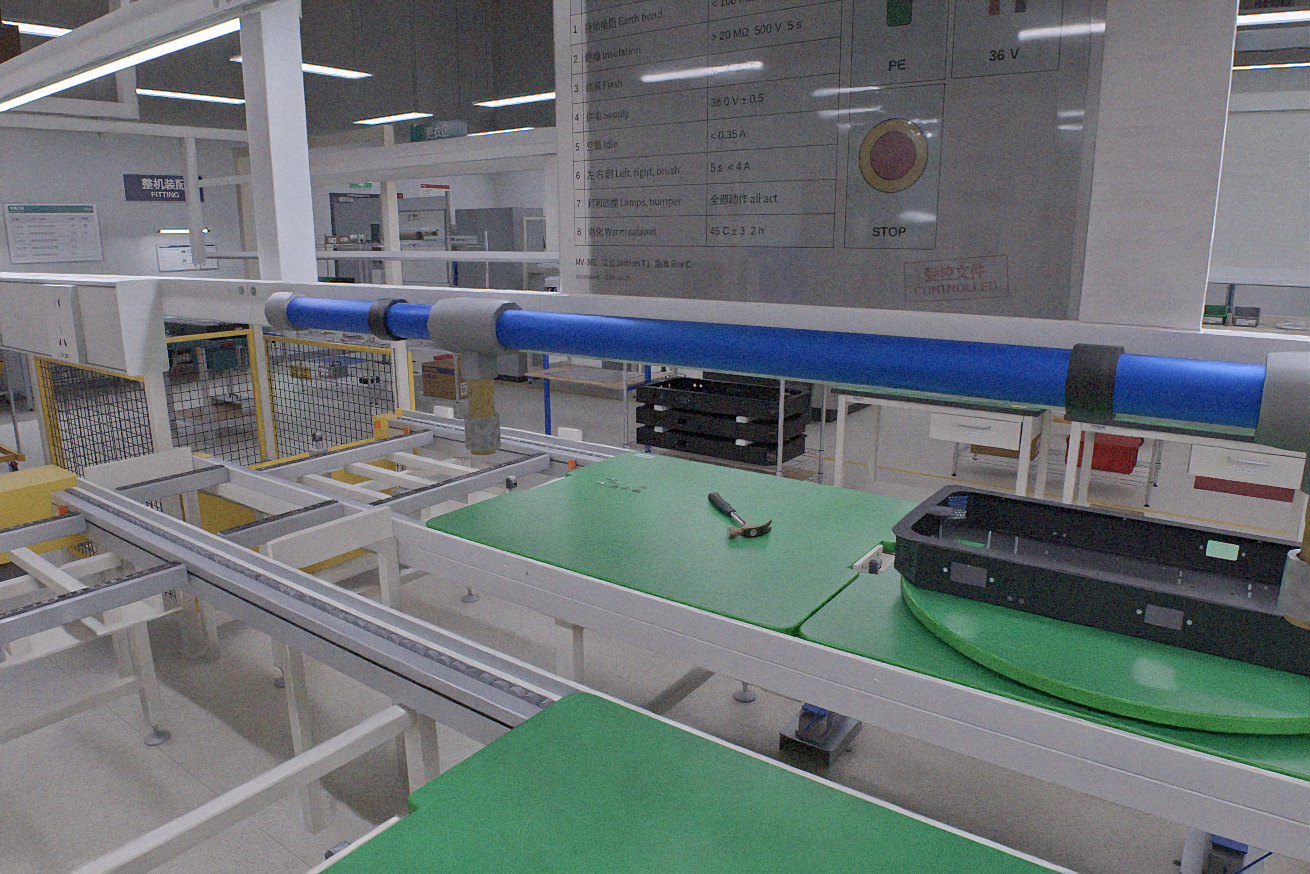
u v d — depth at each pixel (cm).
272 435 460.7
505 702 143.9
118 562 241.9
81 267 859.2
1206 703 126.4
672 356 45.3
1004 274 39.4
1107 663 139.6
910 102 40.3
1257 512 475.0
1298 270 122.9
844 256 43.9
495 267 895.4
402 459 331.9
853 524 222.3
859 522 223.8
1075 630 151.8
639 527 220.6
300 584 191.7
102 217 868.7
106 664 305.9
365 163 246.5
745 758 122.2
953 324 40.2
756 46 44.4
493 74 1280.0
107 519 236.5
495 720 144.9
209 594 202.7
